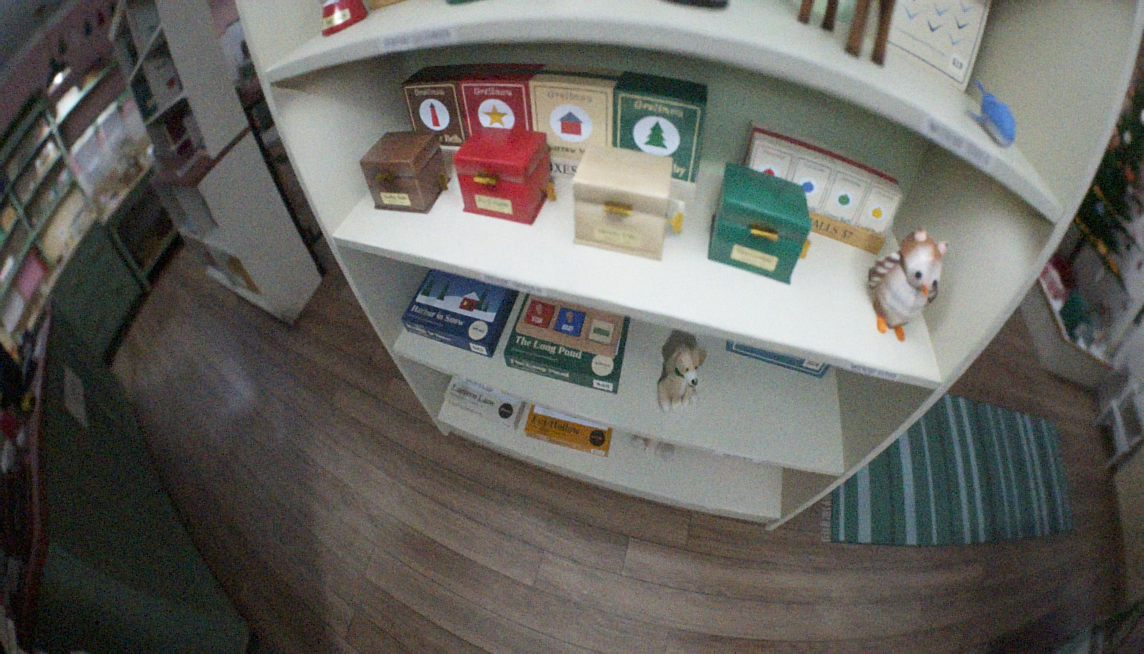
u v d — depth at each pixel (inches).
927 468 38.90
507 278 20.89
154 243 70.71
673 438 28.35
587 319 32.17
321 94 19.96
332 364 54.49
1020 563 23.02
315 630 30.20
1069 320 34.09
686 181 23.54
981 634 20.36
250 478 41.03
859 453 23.43
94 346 43.68
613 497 43.00
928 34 11.59
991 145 7.64
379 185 23.75
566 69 23.25
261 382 51.74
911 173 19.86
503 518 41.58
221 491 38.59
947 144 8.26
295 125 18.51
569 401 30.59
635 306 19.38
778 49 9.34
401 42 12.60
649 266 20.99
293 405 49.52
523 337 31.93
